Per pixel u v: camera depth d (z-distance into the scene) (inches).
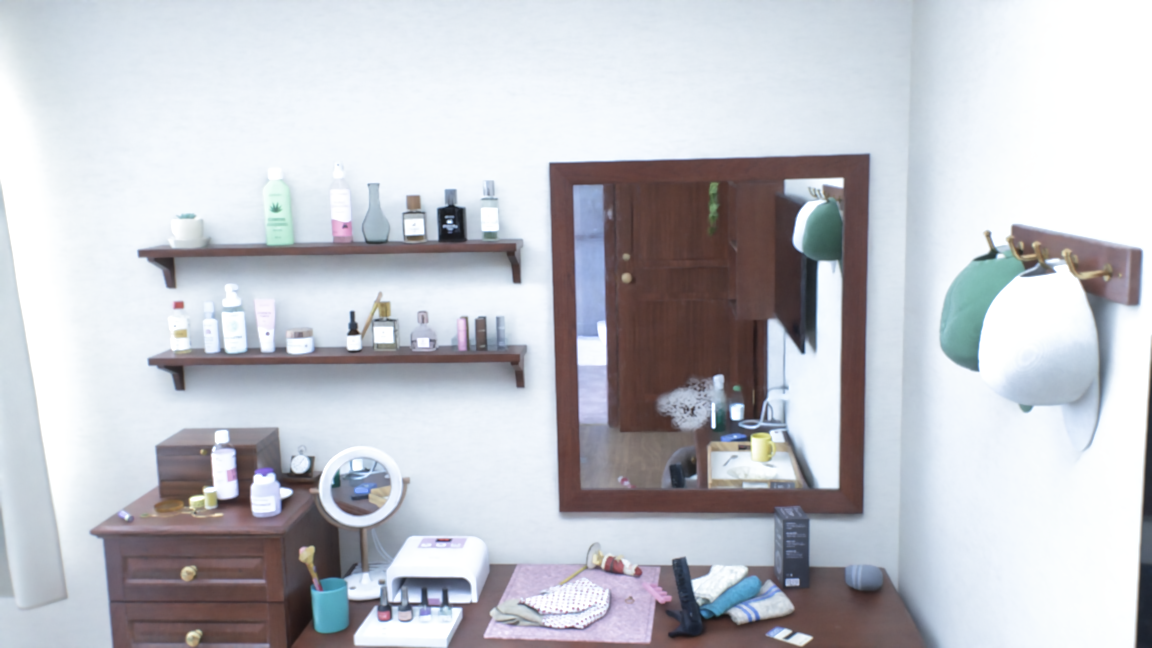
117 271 106.81
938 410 88.82
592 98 100.25
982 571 77.33
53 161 105.53
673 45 98.87
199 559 94.20
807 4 97.34
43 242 106.95
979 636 78.41
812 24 97.58
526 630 92.34
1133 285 51.33
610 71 99.72
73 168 105.48
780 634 90.61
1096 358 54.82
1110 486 55.10
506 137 101.50
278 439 105.69
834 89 98.33
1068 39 60.10
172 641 95.68
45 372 109.16
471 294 104.23
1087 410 56.68
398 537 108.93
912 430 98.17
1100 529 56.46
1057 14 61.74
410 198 99.96
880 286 100.86
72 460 110.47
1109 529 55.33
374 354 101.27
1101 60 55.69
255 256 105.40
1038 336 55.27
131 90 103.75
